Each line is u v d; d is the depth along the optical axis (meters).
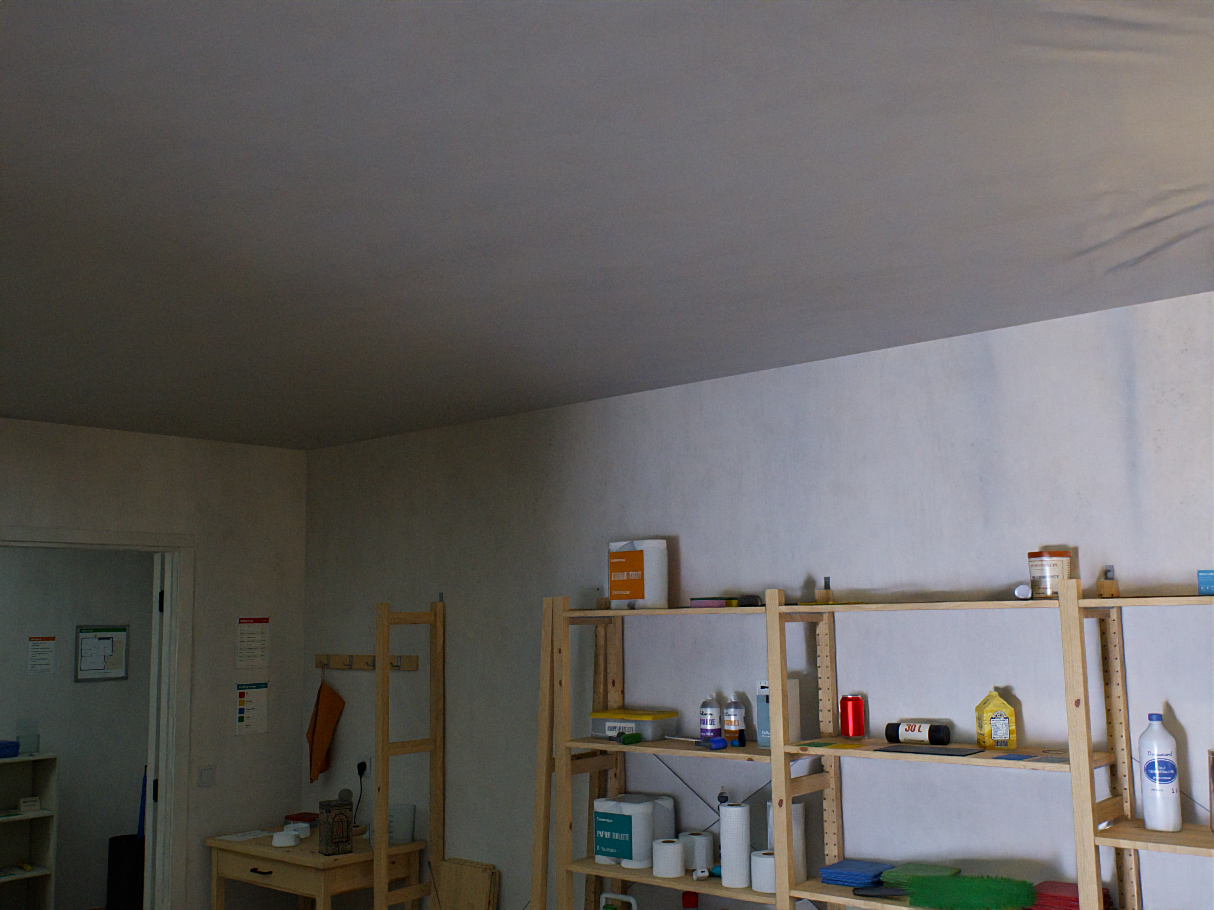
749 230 2.429
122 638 7.255
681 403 4.034
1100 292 2.956
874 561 3.509
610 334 3.302
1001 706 3.118
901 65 1.707
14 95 1.750
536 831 3.878
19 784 6.695
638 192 2.199
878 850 3.421
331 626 5.202
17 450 4.457
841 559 3.581
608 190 2.186
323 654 5.196
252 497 5.198
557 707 3.864
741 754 3.386
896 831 3.390
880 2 1.529
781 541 3.726
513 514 4.519
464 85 1.745
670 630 3.981
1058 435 3.184
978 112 1.873
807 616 3.485
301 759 5.256
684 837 3.693
